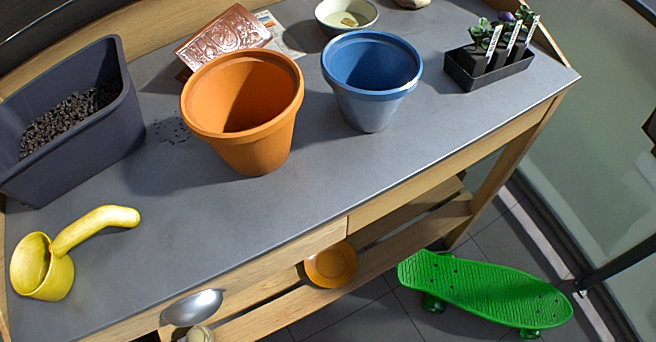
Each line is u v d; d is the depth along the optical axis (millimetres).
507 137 577
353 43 422
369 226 1009
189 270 358
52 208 402
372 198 408
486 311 1026
